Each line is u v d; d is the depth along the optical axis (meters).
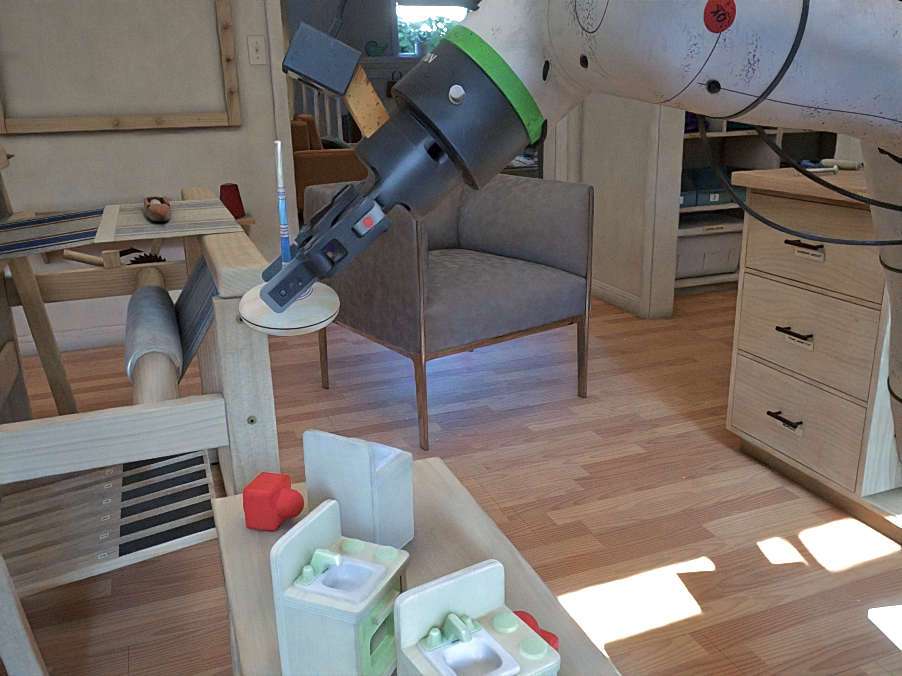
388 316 2.299
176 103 3.219
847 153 2.496
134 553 1.482
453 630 0.502
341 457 0.738
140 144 3.212
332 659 0.567
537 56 0.538
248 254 1.161
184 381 2.922
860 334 1.764
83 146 3.139
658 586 1.657
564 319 2.537
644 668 1.424
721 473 2.133
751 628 1.522
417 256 2.139
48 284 1.966
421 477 0.934
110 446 1.083
